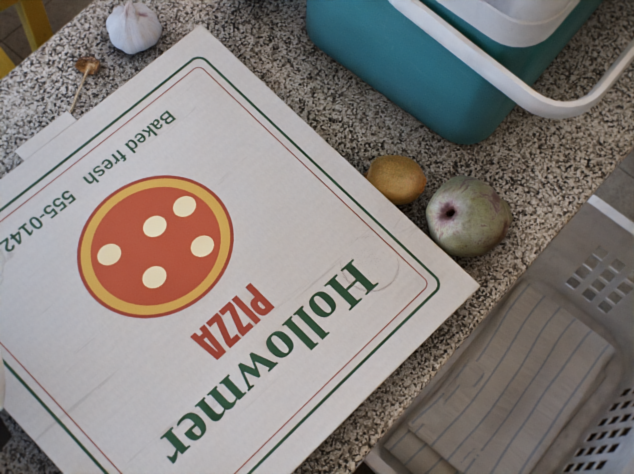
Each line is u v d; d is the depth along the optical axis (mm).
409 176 971
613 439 1705
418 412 1805
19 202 940
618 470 1586
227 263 931
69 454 867
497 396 1847
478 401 1846
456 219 938
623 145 1045
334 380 901
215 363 899
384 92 1040
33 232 931
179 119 978
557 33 905
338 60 1052
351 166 972
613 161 1039
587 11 1020
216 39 1010
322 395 895
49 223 934
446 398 1847
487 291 984
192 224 942
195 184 956
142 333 905
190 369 896
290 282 929
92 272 921
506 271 992
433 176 1022
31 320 903
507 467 1749
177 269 926
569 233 1810
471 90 929
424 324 923
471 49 853
